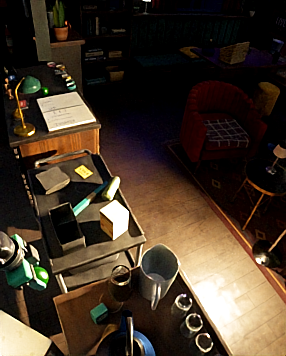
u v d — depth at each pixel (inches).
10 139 56.78
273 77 182.50
